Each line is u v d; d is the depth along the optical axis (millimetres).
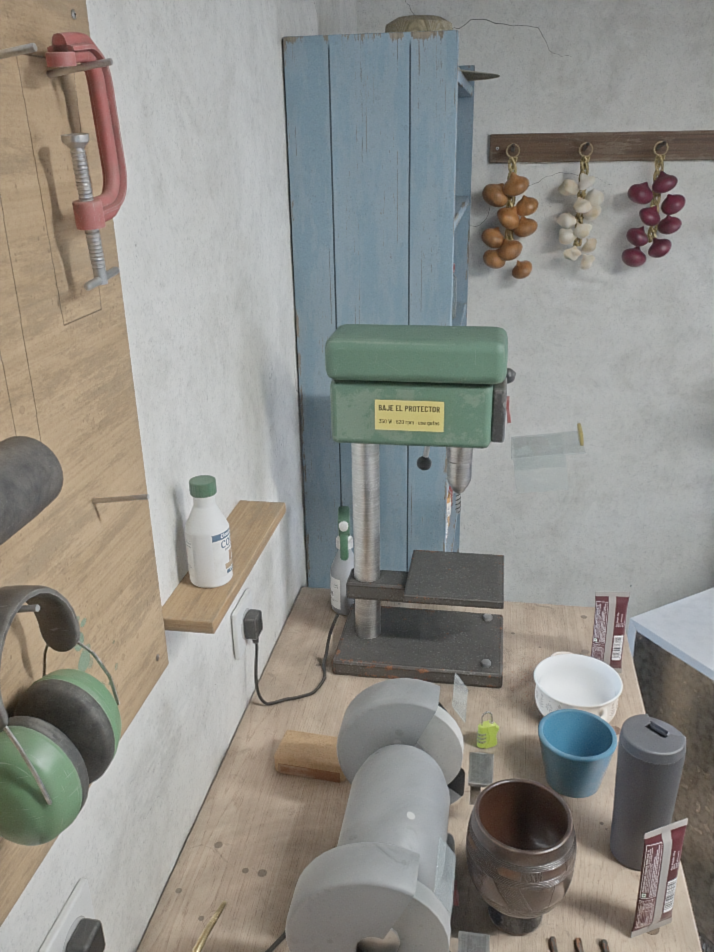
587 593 2598
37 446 581
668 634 1648
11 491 534
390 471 1682
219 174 1144
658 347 2278
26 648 684
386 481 1692
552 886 917
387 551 1753
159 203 948
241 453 1305
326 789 1211
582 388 2355
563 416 2395
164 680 1034
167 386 997
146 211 914
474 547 2602
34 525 687
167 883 1064
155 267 945
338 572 1618
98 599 807
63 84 699
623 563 2539
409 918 828
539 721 1343
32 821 588
